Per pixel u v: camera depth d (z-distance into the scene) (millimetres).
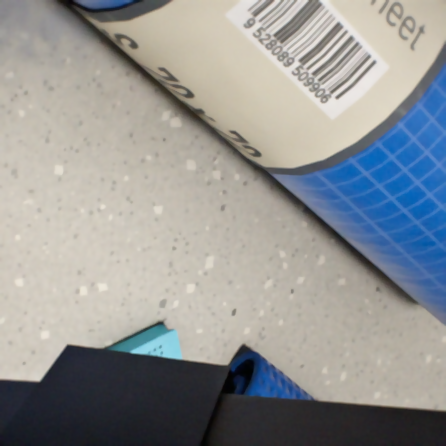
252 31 284
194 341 382
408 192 330
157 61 296
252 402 65
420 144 321
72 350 68
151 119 350
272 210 385
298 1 283
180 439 59
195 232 370
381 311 426
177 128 356
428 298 376
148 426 60
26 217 336
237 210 377
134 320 367
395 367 439
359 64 299
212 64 291
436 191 333
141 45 291
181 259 370
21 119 326
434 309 383
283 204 387
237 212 377
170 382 65
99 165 344
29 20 319
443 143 324
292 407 65
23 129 328
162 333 366
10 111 324
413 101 311
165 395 63
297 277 399
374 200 332
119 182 350
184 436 59
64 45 328
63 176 339
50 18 322
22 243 337
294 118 305
